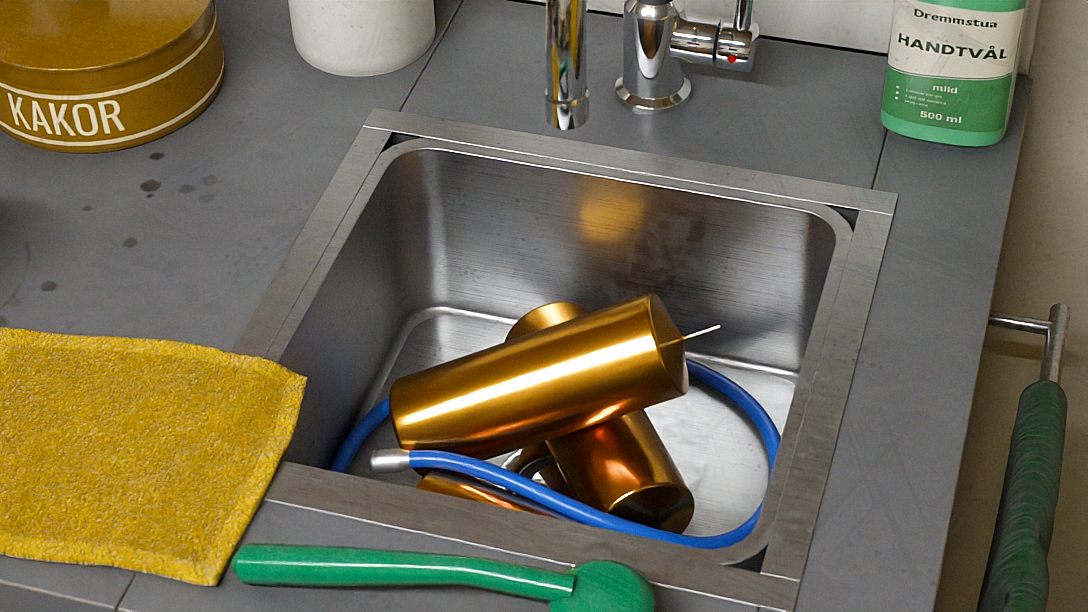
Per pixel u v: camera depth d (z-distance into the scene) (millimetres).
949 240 1226
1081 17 1324
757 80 1354
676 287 1329
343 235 1242
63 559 1046
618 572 989
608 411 1192
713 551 1044
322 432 1263
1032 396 1255
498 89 1354
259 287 1209
